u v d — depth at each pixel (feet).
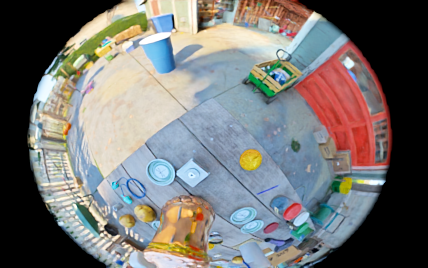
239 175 1.015
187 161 1.016
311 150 3.859
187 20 3.367
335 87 1.966
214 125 1.087
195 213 0.570
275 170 1.037
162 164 0.965
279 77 2.918
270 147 3.770
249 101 4.036
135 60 4.381
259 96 4.126
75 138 3.272
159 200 0.924
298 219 0.590
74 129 3.354
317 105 3.774
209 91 4.033
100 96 3.836
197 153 1.034
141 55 4.488
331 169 3.571
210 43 4.838
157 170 0.955
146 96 3.894
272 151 3.748
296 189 3.504
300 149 3.829
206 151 1.041
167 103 3.869
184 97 3.940
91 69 4.450
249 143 1.073
